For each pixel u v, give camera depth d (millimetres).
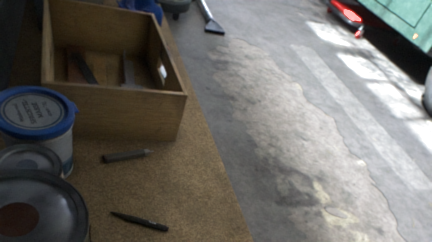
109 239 491
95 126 596
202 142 702
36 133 421
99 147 613
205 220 563
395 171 1138
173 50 949
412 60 2055
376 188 1045
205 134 723
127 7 969
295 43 1717
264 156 1002
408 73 1872
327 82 1493
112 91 540
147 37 817
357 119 1327
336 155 1111
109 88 534
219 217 575
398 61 1973
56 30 754
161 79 729
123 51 834
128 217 514
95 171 571
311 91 1386
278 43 1654
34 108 456
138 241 501
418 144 1318
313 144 1120
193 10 1652
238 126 1071
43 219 293
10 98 457
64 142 473
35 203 302
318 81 1473
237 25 1672
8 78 817
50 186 320
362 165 1112
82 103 547
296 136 1126
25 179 318
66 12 726
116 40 806
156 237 515
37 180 321
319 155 1084
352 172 1070
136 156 614
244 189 881
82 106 552
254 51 1513
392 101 1540
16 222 284
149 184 584
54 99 480
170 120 625
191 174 628
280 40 1689
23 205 297
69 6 717
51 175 325
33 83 686
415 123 1444
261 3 2027
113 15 753
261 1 2054
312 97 1351
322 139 1156
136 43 824
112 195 547
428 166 1221
